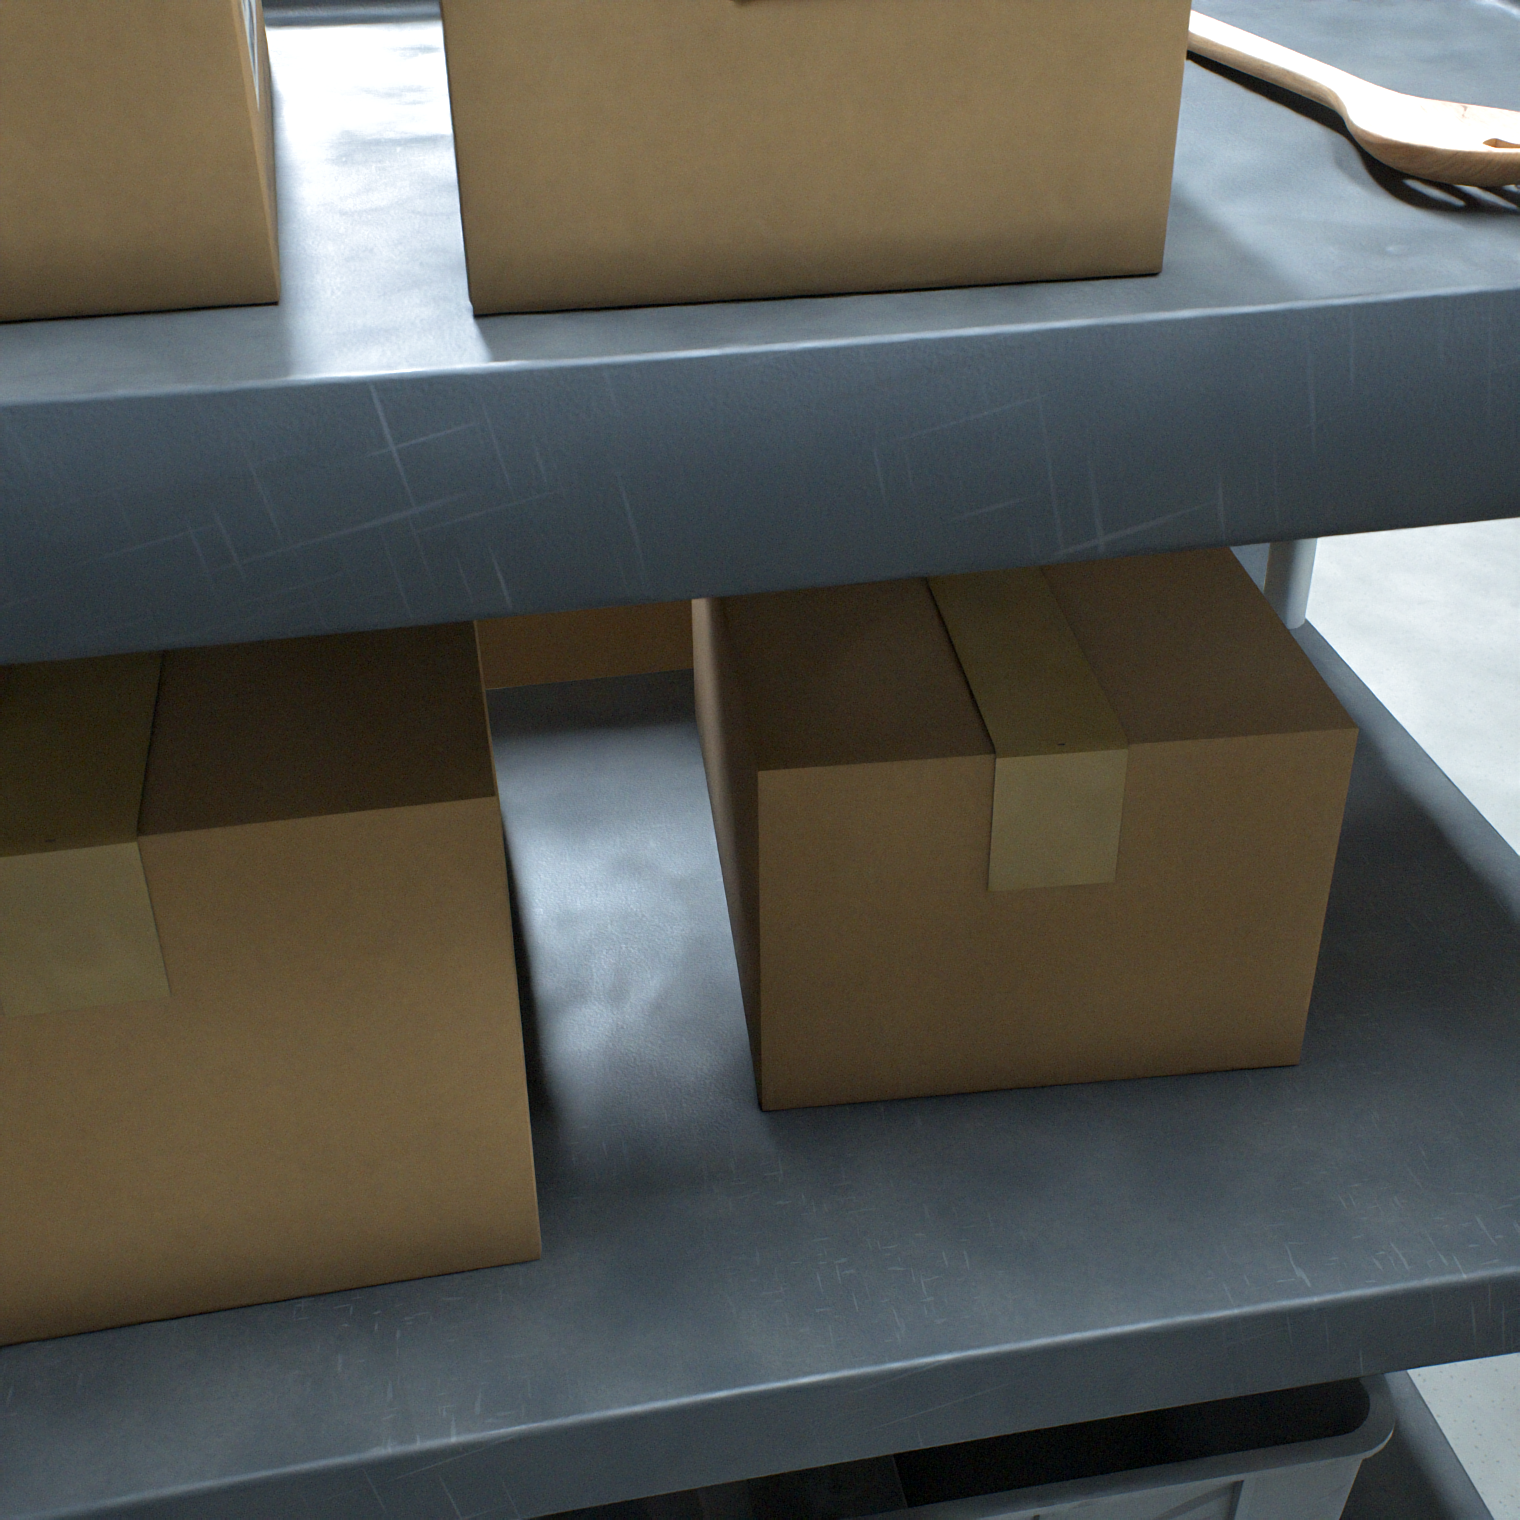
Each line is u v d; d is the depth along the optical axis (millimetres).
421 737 615
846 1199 718
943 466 478
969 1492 1004
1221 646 743
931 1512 769
